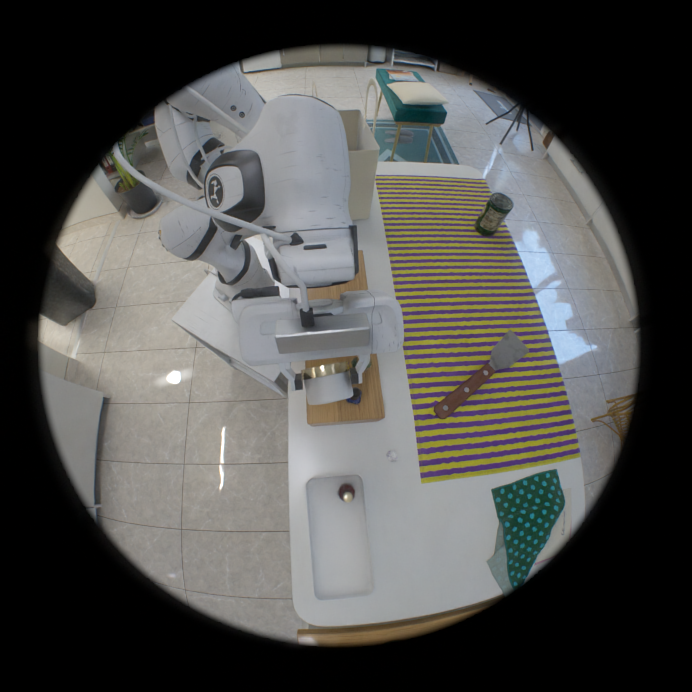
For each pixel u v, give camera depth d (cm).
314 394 34.2
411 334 65.0
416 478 53.5
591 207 175.0
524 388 60.5
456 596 44.8
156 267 160.9
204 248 53.7
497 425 57.4
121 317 147.9
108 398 130.3
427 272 71.8
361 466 54.2
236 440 125.3
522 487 52.4
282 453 123.8
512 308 68.4
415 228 77.5
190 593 98.6
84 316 147.7
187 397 132.1
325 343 25.0
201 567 104.1
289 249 23.3
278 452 123.9
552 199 194.4
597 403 133.7
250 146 24.1
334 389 33.8
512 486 52.3
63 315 137.2
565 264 169.0
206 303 85.6
